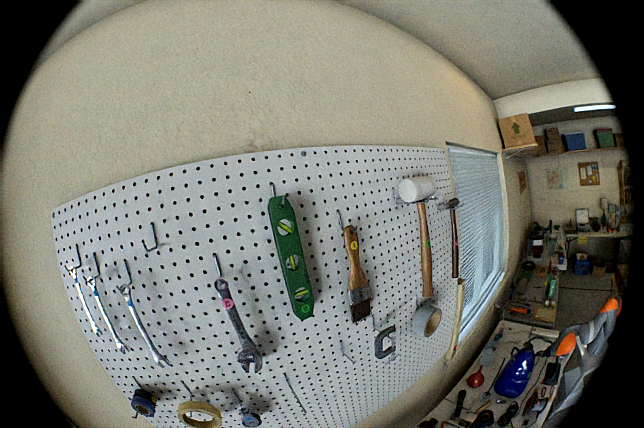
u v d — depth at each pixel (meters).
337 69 0.459
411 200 0.420
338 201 0.421
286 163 0.375
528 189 2.442
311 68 0.426
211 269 0.315
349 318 0.433
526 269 1.401
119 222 0.240
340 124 0.457
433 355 0.625
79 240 0.192
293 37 0.404
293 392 0.335
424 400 0.704
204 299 0.306
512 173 1.428
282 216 0.329
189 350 0.284
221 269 0.322
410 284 0.528
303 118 0.416
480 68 0.850
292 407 0.366
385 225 0.478
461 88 0.867
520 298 1.068
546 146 1.830
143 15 0.197
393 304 0.495
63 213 0.168
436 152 0.596
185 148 0.315
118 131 0.245
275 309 0.361
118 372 0.193
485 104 1.129
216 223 0.321
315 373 0.395
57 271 0.158
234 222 0.334
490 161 1.102
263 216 0.356
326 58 0.445
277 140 0.392
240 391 0.317
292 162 0.380
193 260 0.302
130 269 0.247
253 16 0.352
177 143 0.307
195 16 0.280
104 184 0.238
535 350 0.518
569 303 0.878
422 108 0.618
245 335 0.302
